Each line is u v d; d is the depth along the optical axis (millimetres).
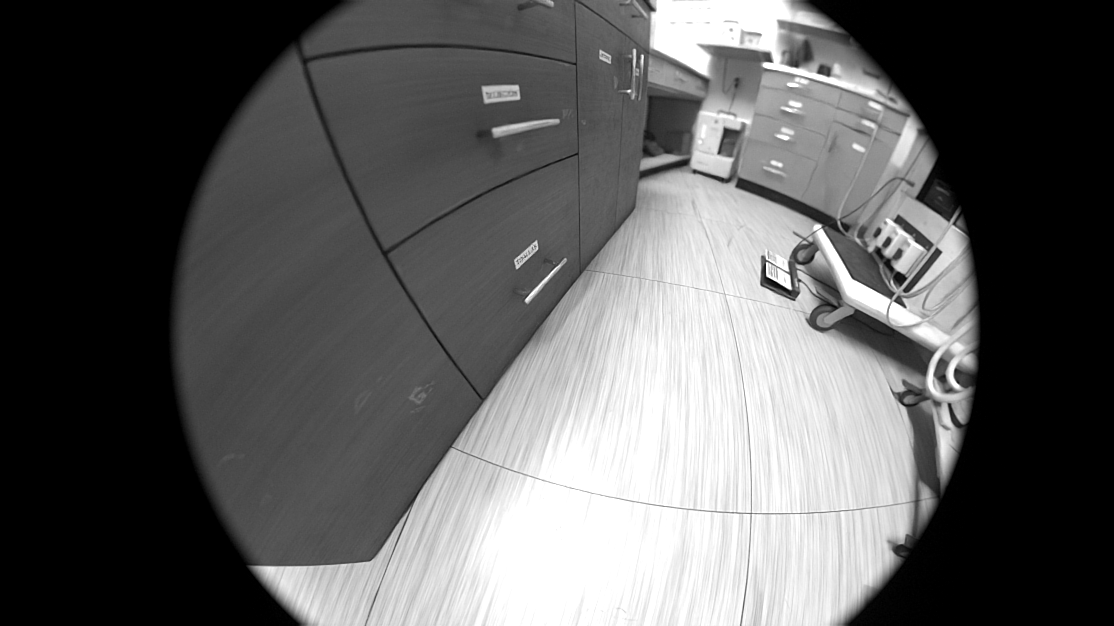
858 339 542
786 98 838
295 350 146
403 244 224
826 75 654
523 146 322
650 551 296
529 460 406
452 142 220
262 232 98
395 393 271
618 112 555
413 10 98
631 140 727
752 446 392
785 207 1308
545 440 430
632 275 745
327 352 177
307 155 106
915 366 441
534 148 345
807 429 395
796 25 562
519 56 225
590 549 304
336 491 199
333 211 145
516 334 515
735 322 607
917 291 312
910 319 347
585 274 752
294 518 143
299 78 70
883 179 847
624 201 892
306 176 113
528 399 487
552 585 266
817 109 757
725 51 938
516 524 331
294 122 85
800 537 261
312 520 164
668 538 307
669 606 232
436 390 343
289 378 144
